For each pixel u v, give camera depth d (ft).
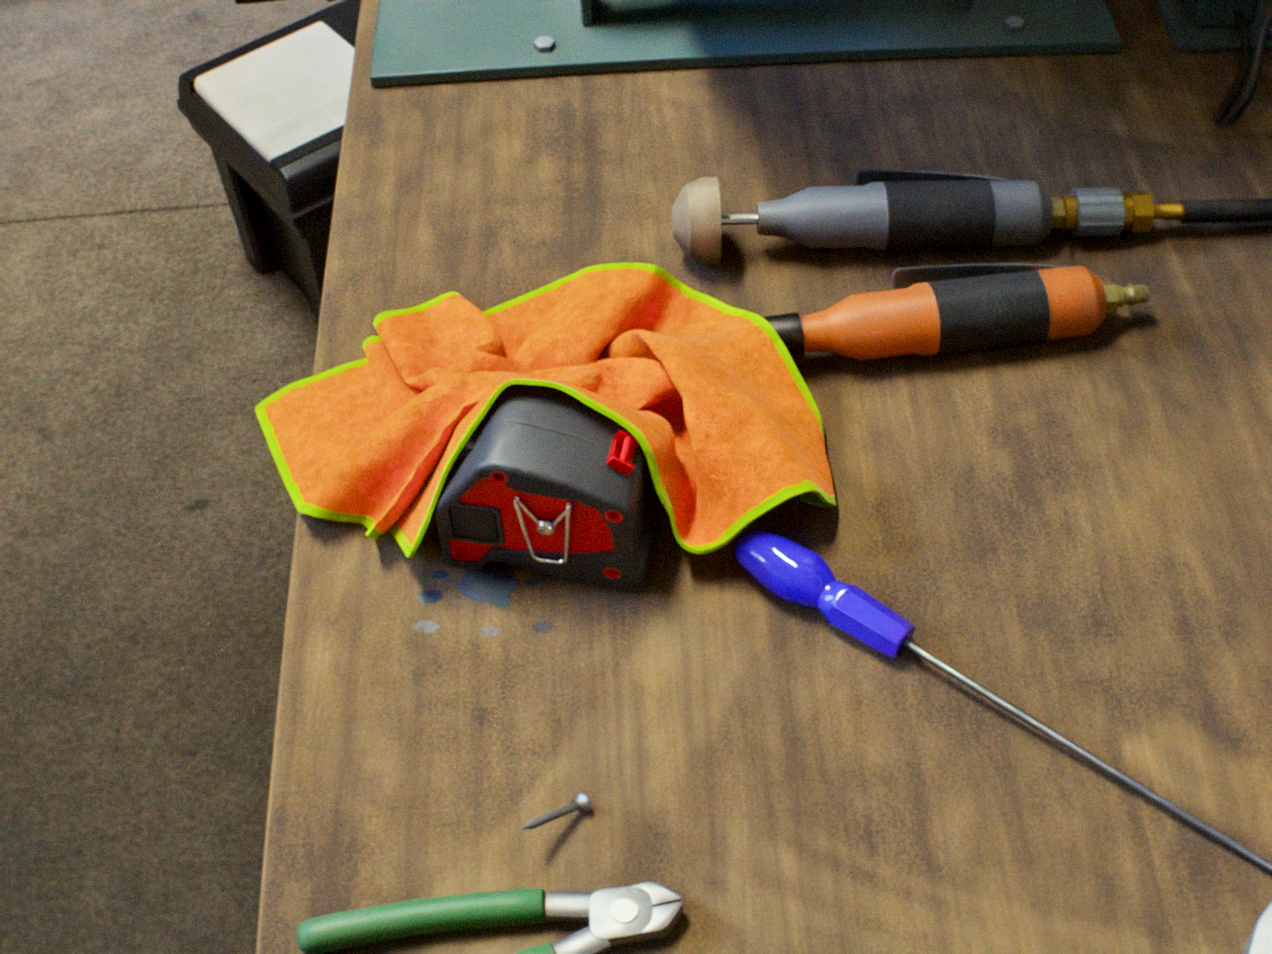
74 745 5.971
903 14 3.654
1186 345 3.004
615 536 2.580
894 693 2.541
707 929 2.296
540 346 2.944
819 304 3.101
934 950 2.260
